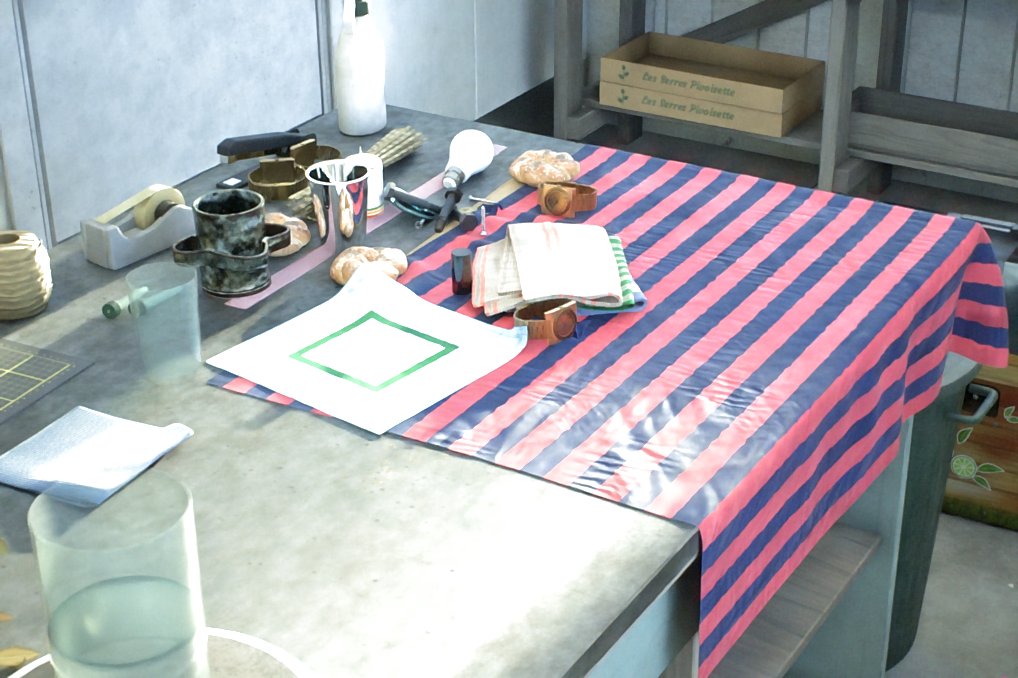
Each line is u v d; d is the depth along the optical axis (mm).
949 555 3138
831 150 4258
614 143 5005
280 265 2131
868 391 1948
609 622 1480
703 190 2332
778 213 2260
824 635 2580
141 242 2137
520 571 1547
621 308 1995
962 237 2185
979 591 3039
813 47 4715
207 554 1575
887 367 1999
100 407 1818
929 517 2721
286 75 3875
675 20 4900
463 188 2347
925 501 2684
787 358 1901
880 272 2097
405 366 1890
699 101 4498
